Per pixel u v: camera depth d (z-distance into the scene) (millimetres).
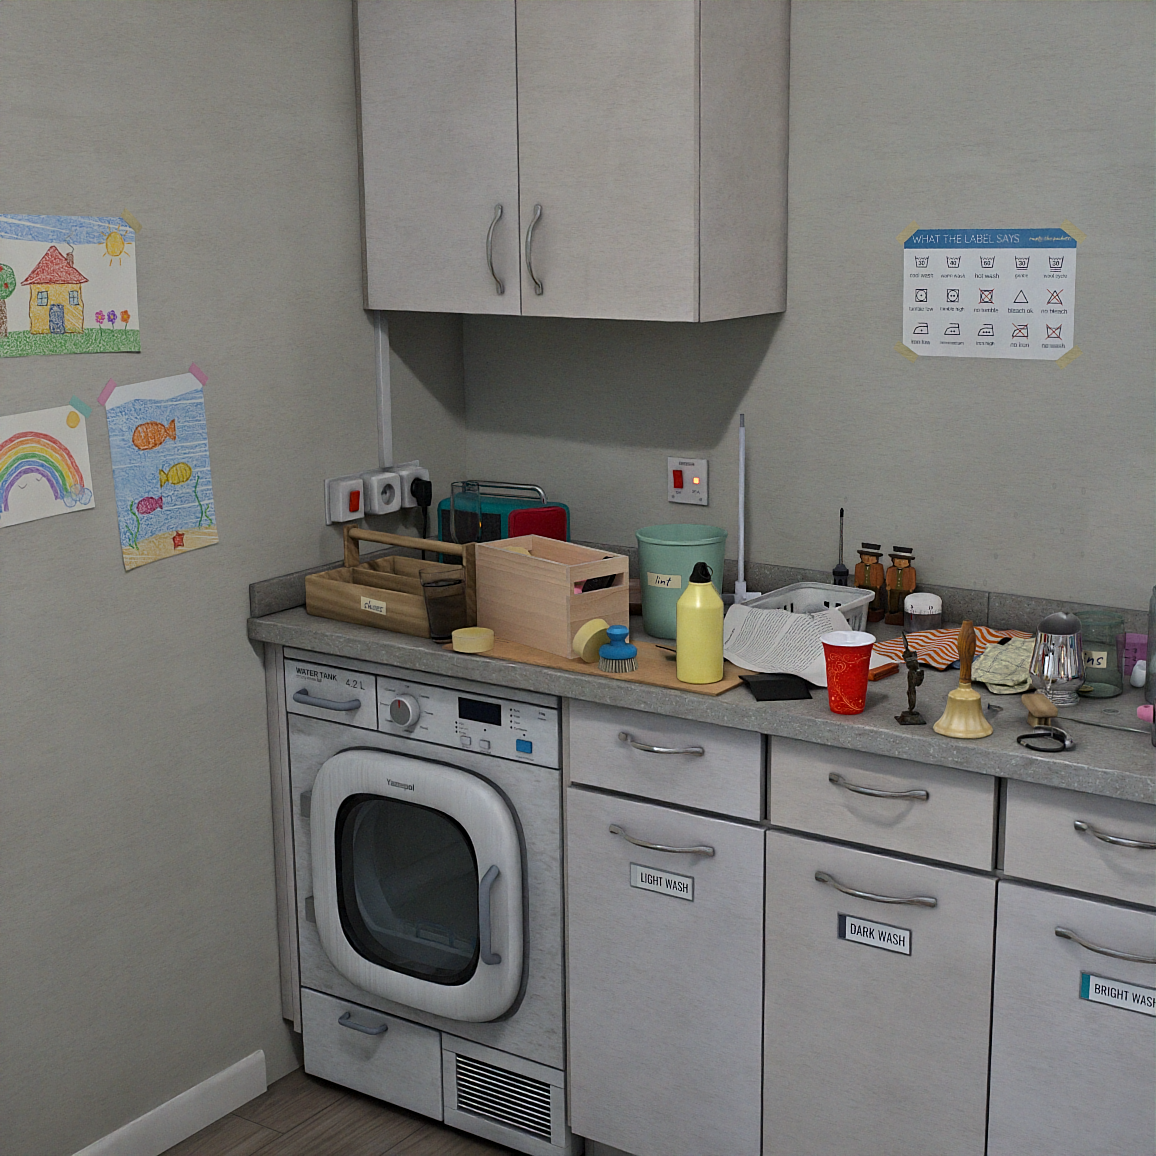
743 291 3055
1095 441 2920
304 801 3217
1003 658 2772
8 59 2648
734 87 2954
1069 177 2865
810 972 2673
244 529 3165
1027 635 3005
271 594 3211
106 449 2885
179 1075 3182
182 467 3023
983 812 2464
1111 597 2953
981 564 3072
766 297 3125
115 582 2932
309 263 3226
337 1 3210
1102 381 2895
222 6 2985
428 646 2982
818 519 3235
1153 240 2809
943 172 2983
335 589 3154
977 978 2516
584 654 2824
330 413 3317
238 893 3256
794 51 3095
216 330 3056
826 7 3047
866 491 3171
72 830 2915
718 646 2719
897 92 3003
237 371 3107
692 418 3347
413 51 3156
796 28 3085
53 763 2867
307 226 3211
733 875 2720
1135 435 2881
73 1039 2967
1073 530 2968
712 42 2881
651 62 2889
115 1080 3056
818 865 2631
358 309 3349
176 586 3045
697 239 2915
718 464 3333
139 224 2888
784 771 2634
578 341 3461
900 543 3152
